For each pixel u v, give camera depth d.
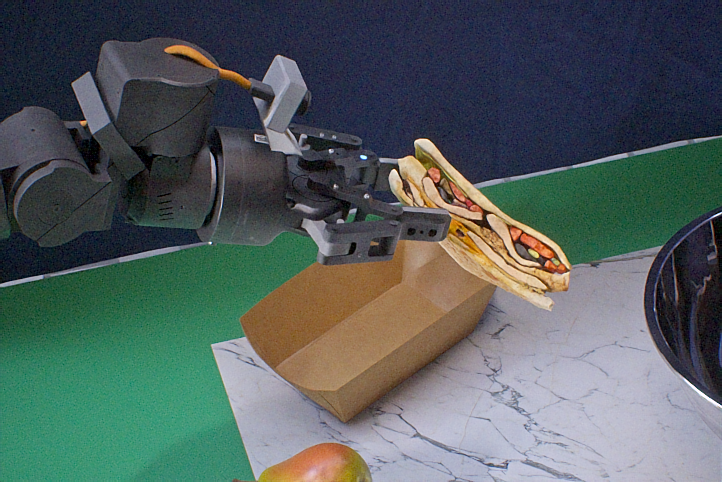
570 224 1.826
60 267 1.787
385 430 1.627
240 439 1.626
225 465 1.604
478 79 1.804
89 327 1.732
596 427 1.625
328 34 1.728
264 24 1.702
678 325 1.631
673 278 1.624
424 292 1.749
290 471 1.521
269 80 1.336
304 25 1.712
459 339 1.702
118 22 1.660
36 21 1.637
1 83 1.660
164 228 1.798
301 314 1.698
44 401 1.663
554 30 1.794
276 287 1.767
